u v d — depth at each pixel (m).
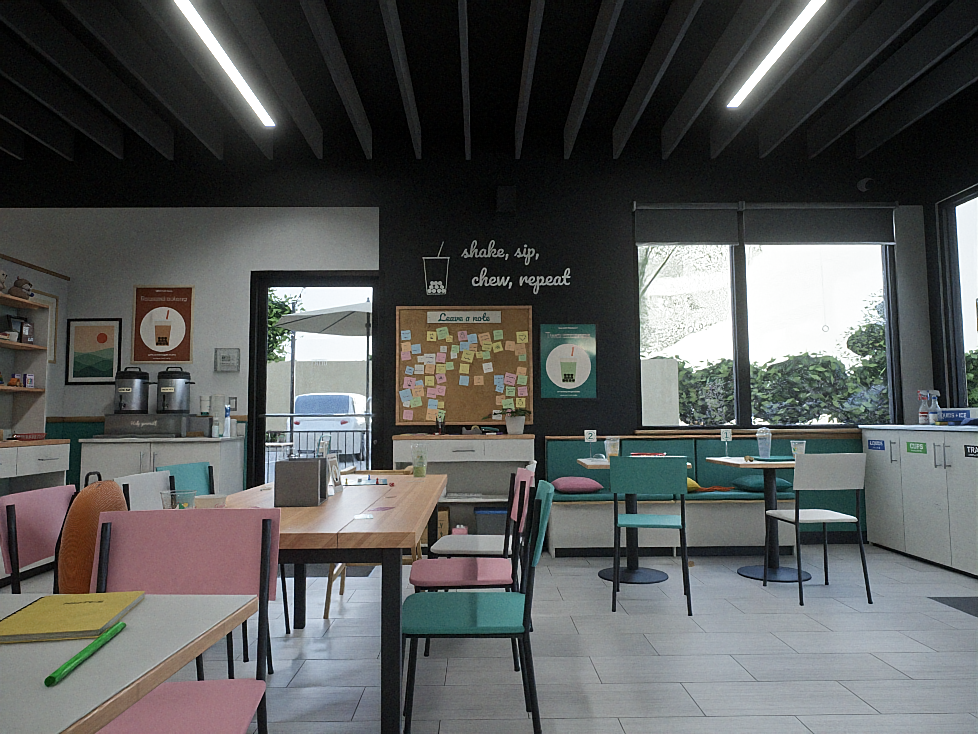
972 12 3.844
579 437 5.481
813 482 3.797
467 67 4.220
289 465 2.288
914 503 4.863
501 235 5.690
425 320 5.612
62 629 0.915
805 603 3.779
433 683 2.676
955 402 5.431
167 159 5.702
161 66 4.589
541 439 5.561
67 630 0.911
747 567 4.608
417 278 5.652
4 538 1.862
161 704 1.389
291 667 2.859
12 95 4.935
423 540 5.179
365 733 2.254
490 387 5.576
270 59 4.282
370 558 1.808
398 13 4.118
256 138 5.281
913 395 5.631
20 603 1.092
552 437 5.478
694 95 4.878
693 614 3.587
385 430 5.550
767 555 4.160
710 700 2.497
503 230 5.693
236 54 4.567
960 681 2.658
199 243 5.650
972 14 3.844
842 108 5.216
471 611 2.042
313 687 2.644
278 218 5.676
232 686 1.481
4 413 4.812
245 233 5.662
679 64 4.737
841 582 4.249
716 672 2.770
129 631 0.943
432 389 5.568
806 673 2.752
